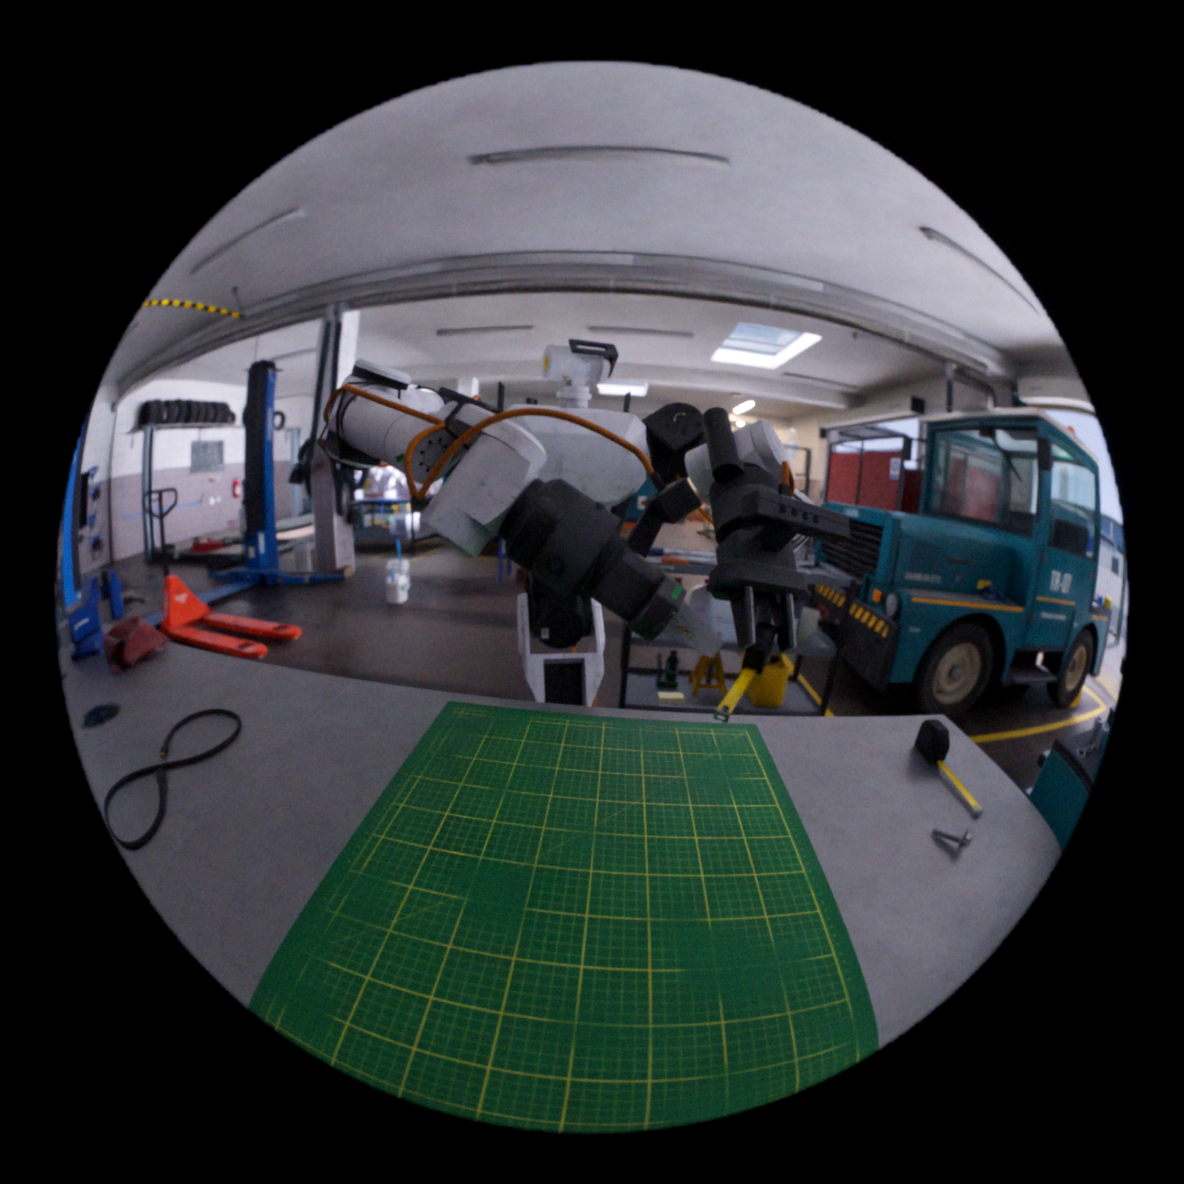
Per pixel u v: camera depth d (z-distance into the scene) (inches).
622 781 19.21
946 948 8.46
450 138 66.95
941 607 76.98
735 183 86.03
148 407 203.04
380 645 117.58
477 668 108.85
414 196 94.78
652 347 273.04
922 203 59.34
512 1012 8.61
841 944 10.26
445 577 195.30
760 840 15.52
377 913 11.17
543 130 67.96
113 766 12.35
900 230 81.72
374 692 25.32
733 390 328.37
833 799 17.74
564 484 15.29
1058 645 76.59
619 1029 8.26
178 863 9.78
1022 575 76.30
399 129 56.46
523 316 221.55
